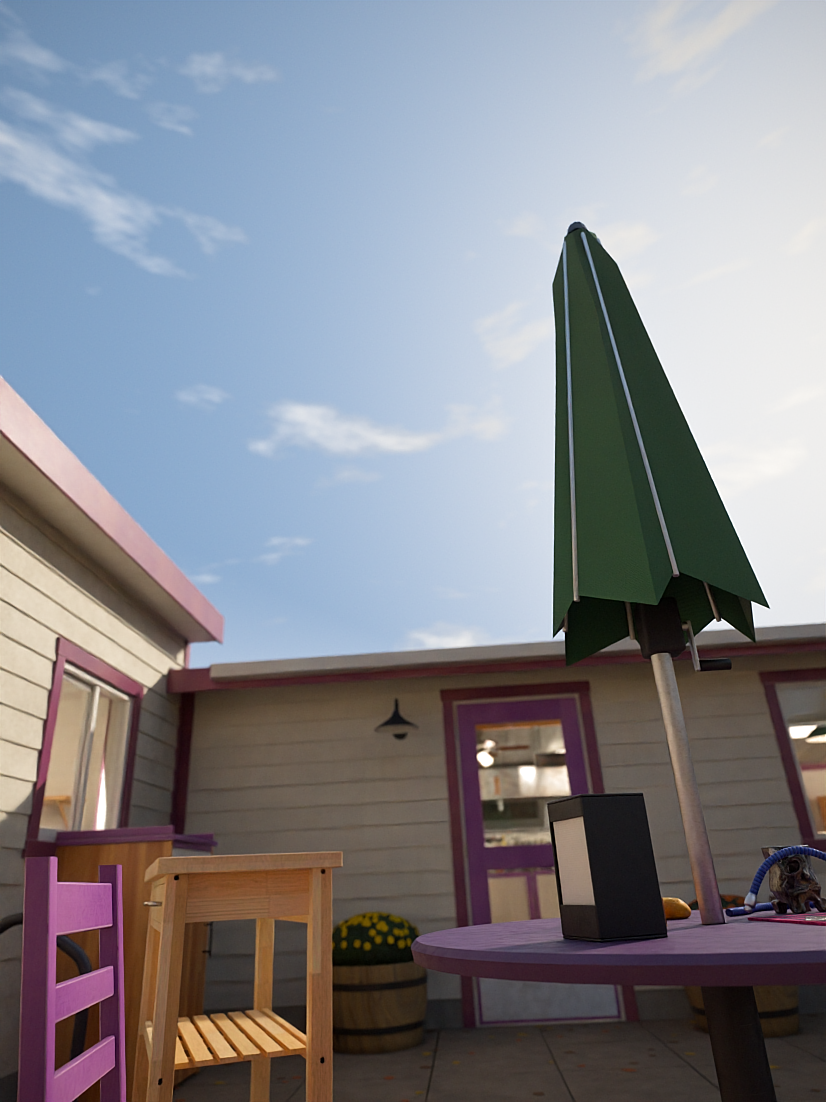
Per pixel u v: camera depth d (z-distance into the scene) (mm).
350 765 5215
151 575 4416
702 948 832
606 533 1358
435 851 4936
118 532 4009
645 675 5321
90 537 3961
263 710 5427
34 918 947
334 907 4838
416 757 5206
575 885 1049
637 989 4514
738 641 4903
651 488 1362
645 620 1395
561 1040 4018
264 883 1709
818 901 1355
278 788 5186
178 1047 1698
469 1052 3848
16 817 3339
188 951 3692
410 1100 3046
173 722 5247
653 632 1383
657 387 1526
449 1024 4517
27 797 3427
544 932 1203
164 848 3576
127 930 3436
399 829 5011
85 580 4130
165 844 3584
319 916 1692
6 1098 3122
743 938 924
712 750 5073
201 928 3893
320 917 1692
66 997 997
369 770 5187
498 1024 4531
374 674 5106
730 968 762
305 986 4660
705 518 1349
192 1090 3381
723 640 4913
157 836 3588
